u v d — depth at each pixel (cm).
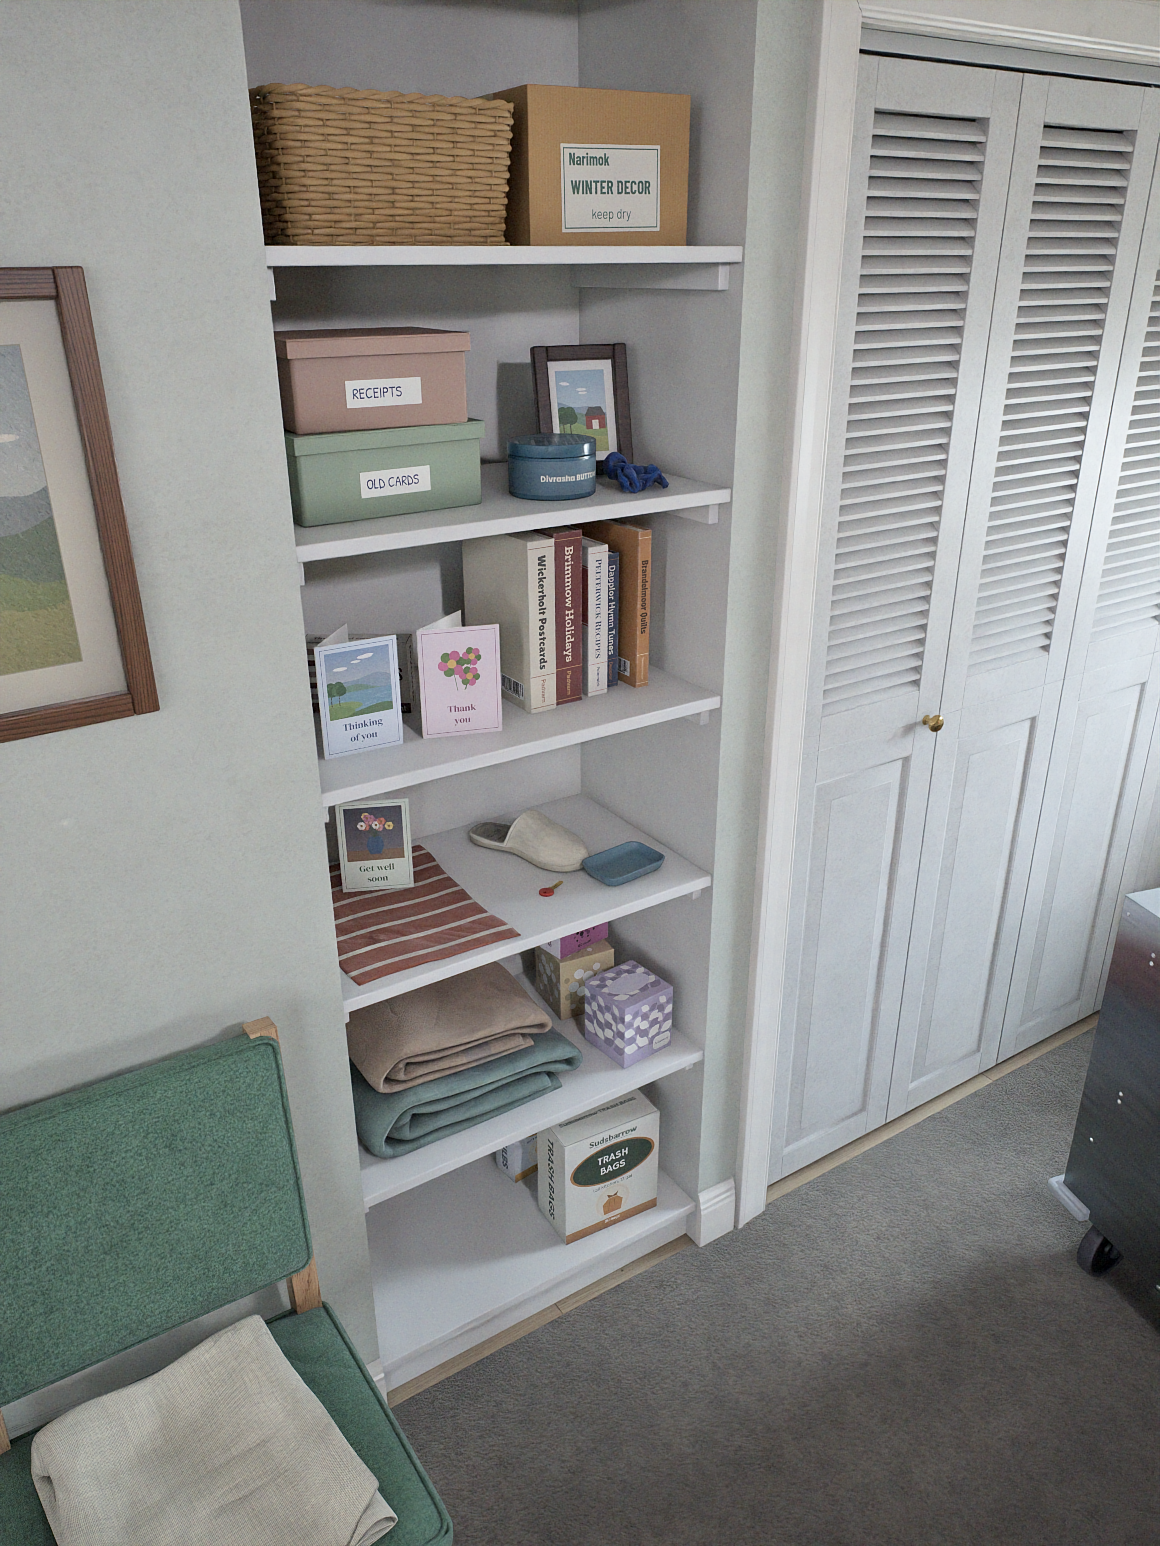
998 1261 223.8
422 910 184.8
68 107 109.1
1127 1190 204.8
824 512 183.9
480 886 192.2
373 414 145.8
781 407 168.5
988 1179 243.7
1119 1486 182.7
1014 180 182.0
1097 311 204.7
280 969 154.4
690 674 187.6
